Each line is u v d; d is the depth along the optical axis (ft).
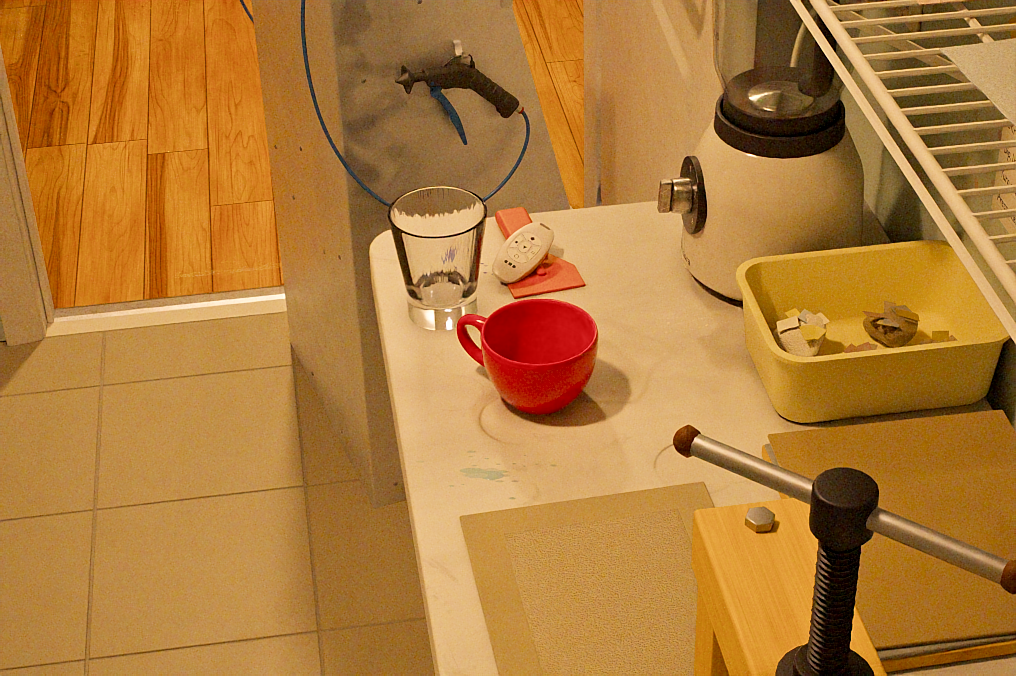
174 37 12.790
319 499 8.653
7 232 9.373
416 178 7.685
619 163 8.456
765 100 5.153
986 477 4.708
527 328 5.196
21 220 9.393
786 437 4.863
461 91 7.537
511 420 5.058
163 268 10.341
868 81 3.330
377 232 7.759
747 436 4.976
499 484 4.833
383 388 8.224
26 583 8.220
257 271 10.292
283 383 9.418
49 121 11.815
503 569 4.543
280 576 8.220
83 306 10.032
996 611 4.306
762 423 5.021
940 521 4.572
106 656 7.834
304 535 8.445
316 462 8.882
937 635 4.245
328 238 8.147
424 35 7.332
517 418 5.065
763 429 4.999
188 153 11.424
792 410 4.979
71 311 9.988
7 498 8.711
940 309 5.375
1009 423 4.890
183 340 9.756
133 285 10.204
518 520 4.693
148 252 10.484
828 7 3.573
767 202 5.256
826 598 2.954
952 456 4.781
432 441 4.990
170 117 11.820
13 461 8.942
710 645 3.545
